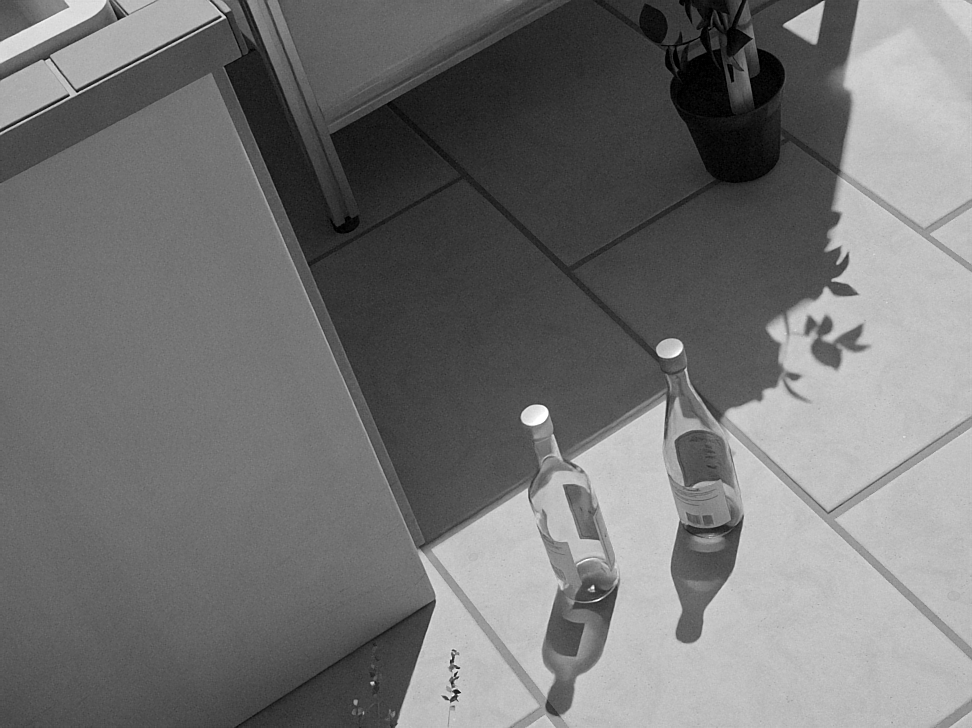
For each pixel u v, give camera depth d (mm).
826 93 2798
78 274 1730
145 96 1663
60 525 1865
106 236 1726
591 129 2862
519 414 2434
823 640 2065
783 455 2280
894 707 1981
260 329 1878
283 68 2594
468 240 2725
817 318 2444
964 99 2714
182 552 1971
